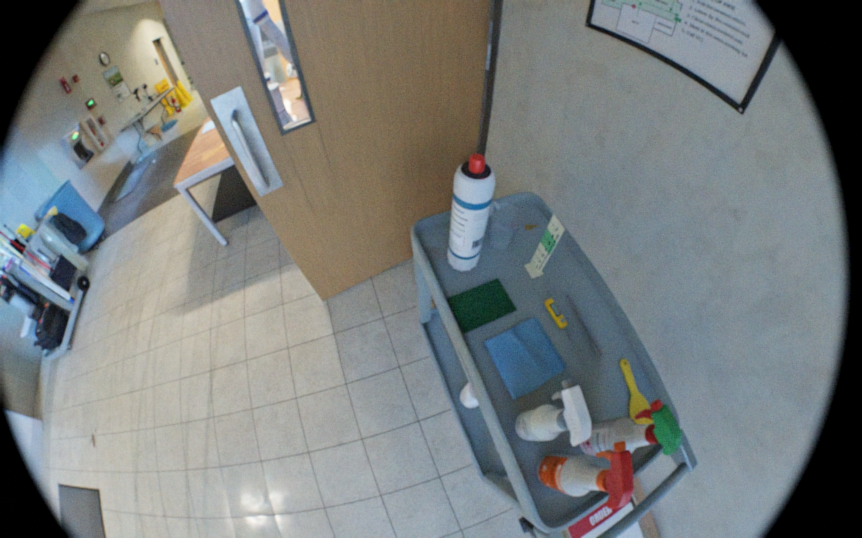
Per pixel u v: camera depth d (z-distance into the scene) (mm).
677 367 528
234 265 1828
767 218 238
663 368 581
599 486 274
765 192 229
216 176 2538
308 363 1434
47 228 1248
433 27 722
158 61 3874
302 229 1146
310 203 1068
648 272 592
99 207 2508
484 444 1024
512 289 699
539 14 569
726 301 365
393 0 594
